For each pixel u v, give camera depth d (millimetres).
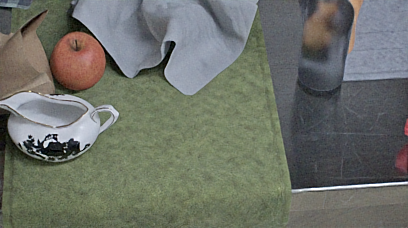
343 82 1153
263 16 1224
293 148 1085
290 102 1130
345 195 1061
